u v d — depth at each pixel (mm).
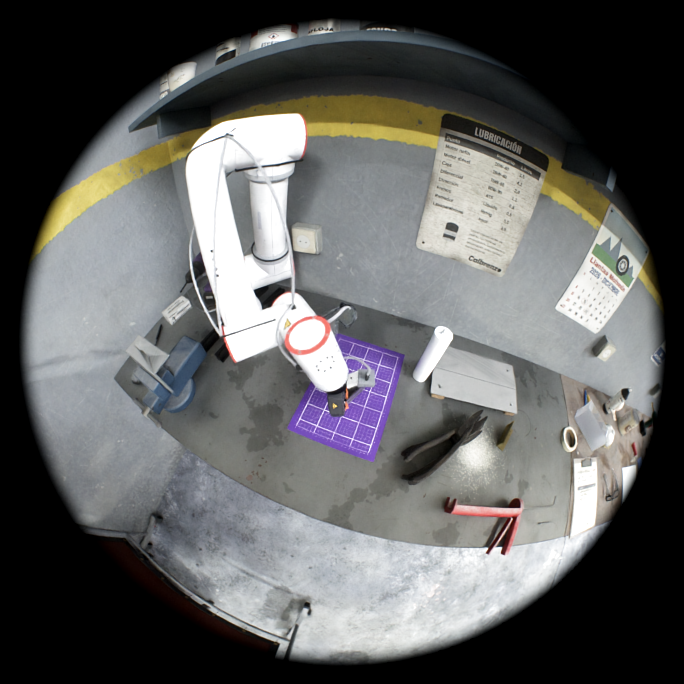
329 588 752
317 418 582
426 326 822
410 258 661
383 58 162
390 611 620
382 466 509
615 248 268
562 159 227
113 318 601
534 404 613
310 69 230
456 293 688
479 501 430
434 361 582
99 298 507
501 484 452
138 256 642
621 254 259
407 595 698
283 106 380
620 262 277
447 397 638
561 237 383
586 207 270
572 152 176
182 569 643
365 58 170
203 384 619
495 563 744
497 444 527
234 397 604
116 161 315
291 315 413
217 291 328
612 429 439
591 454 438
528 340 684
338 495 459
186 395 558
